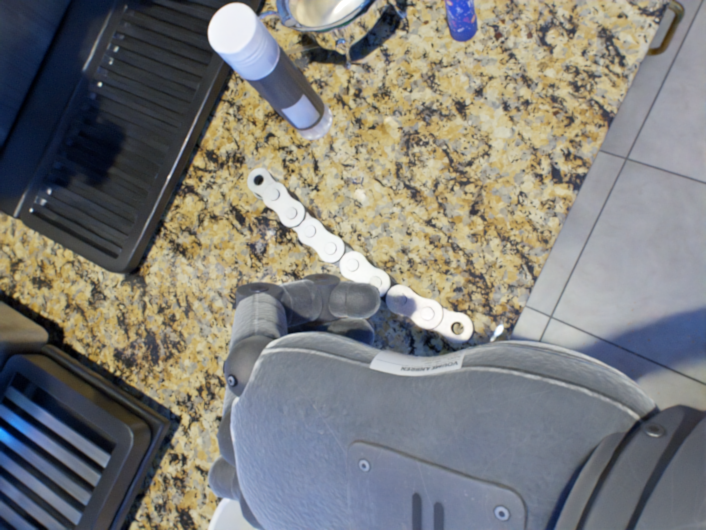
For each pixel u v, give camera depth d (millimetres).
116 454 355
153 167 426
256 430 134
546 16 363
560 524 92
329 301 200
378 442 116
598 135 341
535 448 100
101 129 447
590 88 347
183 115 418
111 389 393
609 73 345
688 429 93
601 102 344
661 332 1121
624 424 98
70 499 383
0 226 483
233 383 140
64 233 435
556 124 350
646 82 1202
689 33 1190
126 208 420
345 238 383
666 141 1172
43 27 455
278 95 332
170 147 416
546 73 357
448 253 359
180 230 426
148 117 434
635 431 96
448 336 328
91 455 362
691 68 1179
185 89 427
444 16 385
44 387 381
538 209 346
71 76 457
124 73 440
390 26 397
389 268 370
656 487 82
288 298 189
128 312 429
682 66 1185
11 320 408
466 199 361
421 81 383
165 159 416
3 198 459
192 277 417
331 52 408
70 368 406
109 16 455
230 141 424
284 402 128
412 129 380
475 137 365
